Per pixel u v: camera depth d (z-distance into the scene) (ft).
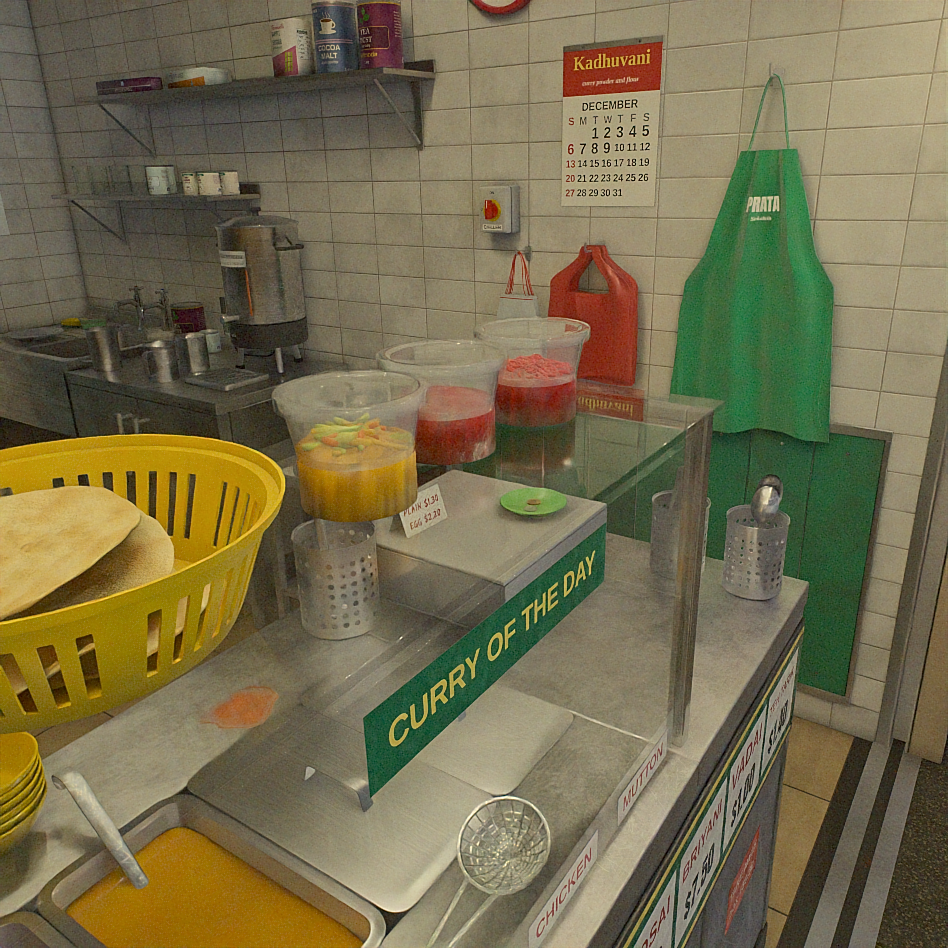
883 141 6.074
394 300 9.164
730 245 6.826
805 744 7.550
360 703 3.476
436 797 2.954
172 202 10.784
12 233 11.537
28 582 1.264
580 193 7.513
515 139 7.730
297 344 9.397
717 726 3.306
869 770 7.205
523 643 1.935
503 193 7.699
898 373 6.488
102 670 1.177
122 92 9.731
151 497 9.592
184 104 10.095
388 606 4.256
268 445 9.049
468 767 3.094
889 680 7.280
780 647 4.112
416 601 4.179
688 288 7.098
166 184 9.904
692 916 3.436
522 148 7.718
